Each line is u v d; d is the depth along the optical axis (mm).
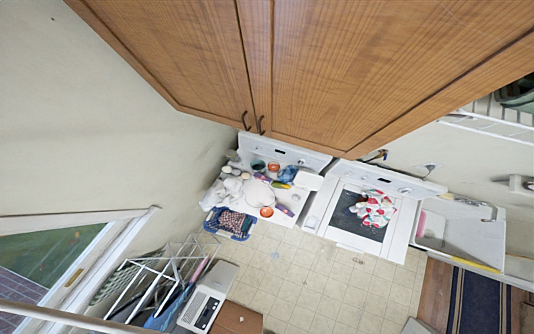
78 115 397
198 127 841
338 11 178
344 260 1664
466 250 1091
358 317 1497
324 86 285
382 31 183
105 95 426
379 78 237
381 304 1532
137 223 777
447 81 211
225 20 223
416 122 288
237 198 979
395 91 249
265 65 275
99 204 563
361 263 1653
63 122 380
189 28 260
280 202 991
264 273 1624
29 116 331
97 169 499
